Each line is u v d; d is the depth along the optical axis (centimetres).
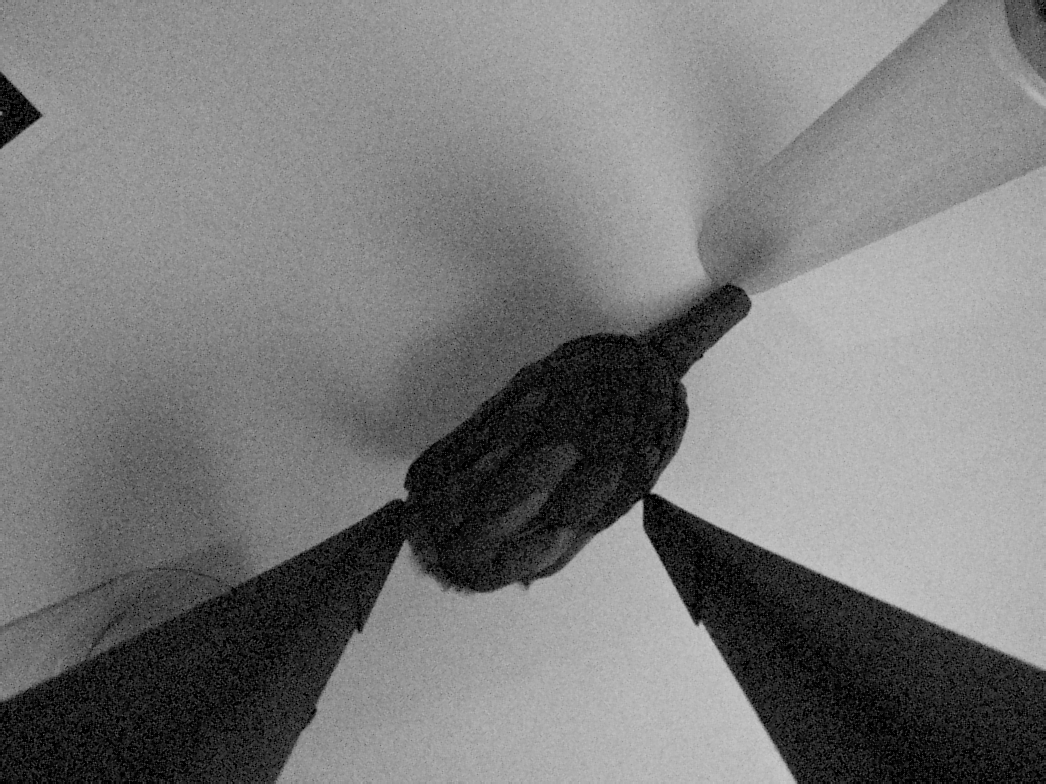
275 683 6.5
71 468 15.8
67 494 15.8
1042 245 19.1
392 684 16.1
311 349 16.7
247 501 16.2
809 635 6.4
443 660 16.2
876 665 5.6
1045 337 18.8
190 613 7.3
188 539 15.9
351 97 17.5
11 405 15.8
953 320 18.5
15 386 15.9
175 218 16.7
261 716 6.2
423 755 16.0
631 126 18.2
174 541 15.9
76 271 16.3
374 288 17.0
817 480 17.7
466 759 16.1
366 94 17.5
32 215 16.3
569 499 11.2
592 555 16.9
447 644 16.3
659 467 12.9
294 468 16.4
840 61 19.0
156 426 16.1
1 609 15.4
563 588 16.7
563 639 16.6
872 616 6.7
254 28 17.4
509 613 16.5
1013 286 18.8
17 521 15.6
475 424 12.4
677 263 17.9
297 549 16.2
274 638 6.8
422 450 16.7
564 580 16.7
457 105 17.7
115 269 16.4
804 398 17.9
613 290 17.6
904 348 18.3
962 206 18.9
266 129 17.1
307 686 7.5
